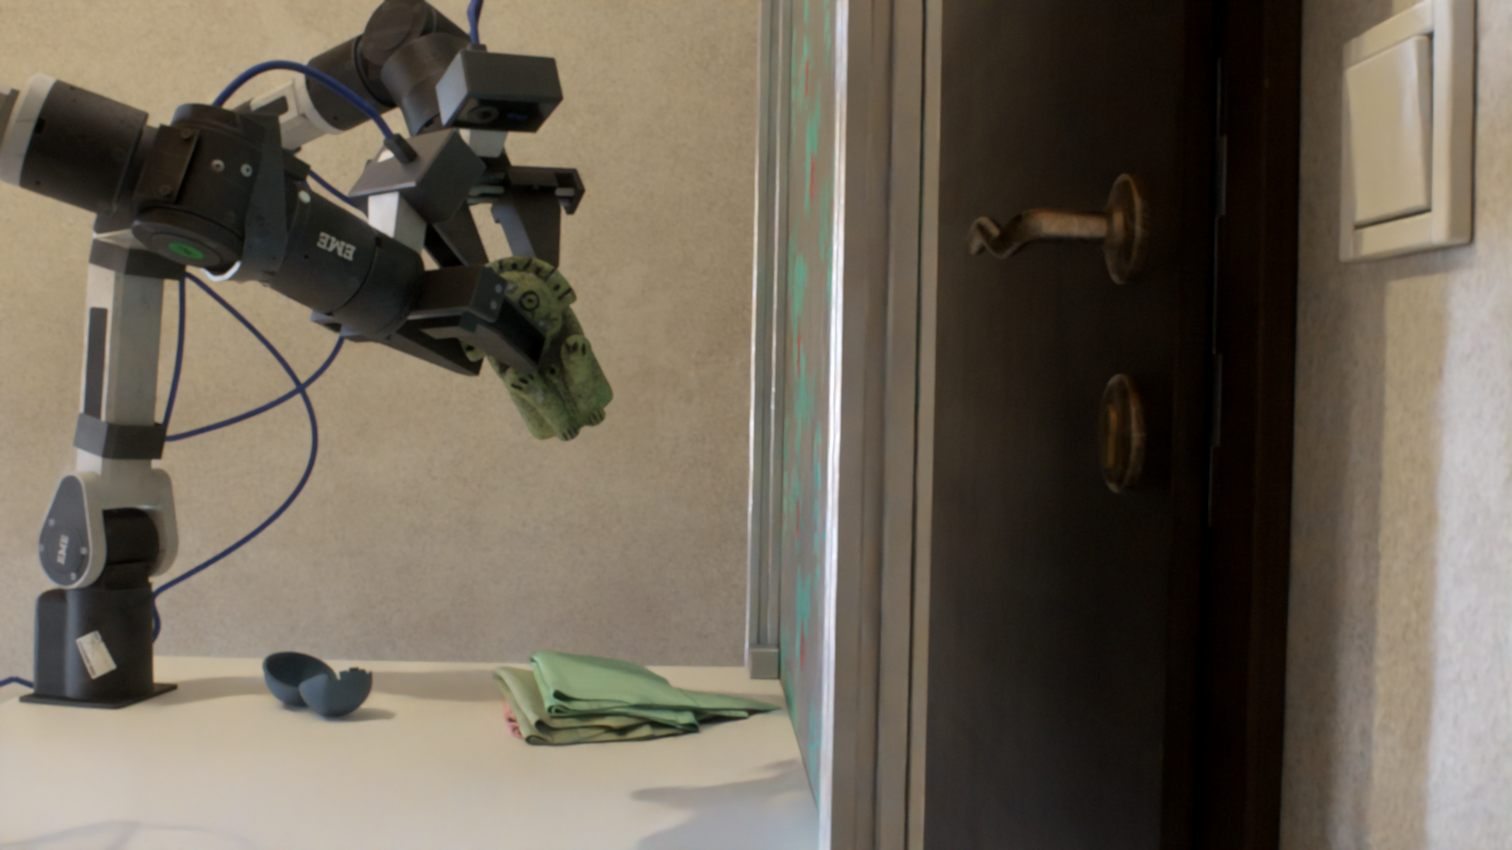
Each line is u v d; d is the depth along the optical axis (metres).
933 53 0.546
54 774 0.957
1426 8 0.471
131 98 1.613
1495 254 0.445
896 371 0.548
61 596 1.177
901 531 0.549
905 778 0.551
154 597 1.206
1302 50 0.593
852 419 0.547
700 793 0.957
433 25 1.033
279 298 1.623
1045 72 0.897
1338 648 0.550
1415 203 0.475
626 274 1.635
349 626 1.632
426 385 1.630
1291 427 0.596
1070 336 0.827
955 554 1.176
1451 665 0.466
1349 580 0.542
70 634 1.170
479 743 1.077
